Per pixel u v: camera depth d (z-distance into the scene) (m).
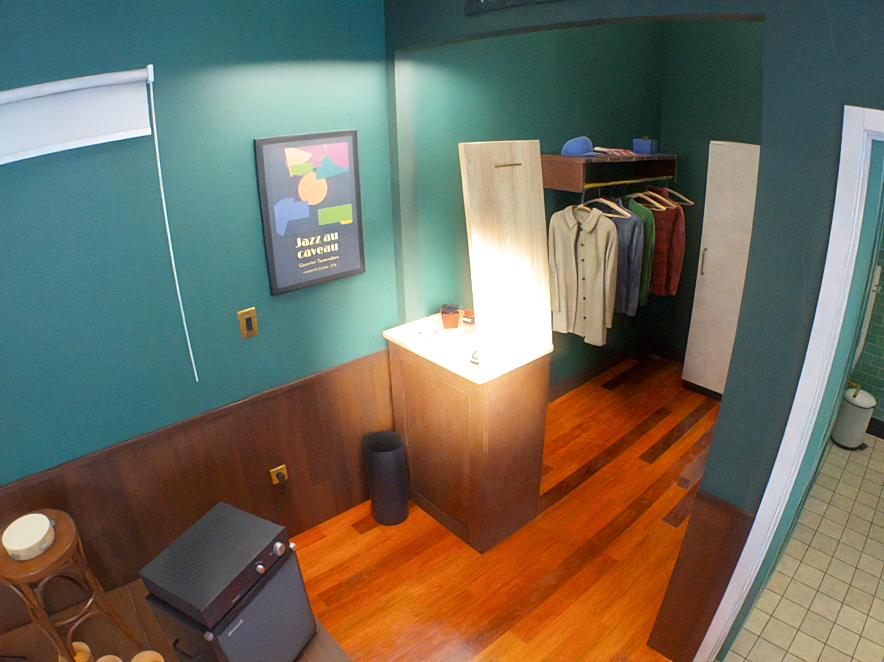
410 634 2.098
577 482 3.028
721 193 3.269
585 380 4.134
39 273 1.552
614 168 3.606
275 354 2.313
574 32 2.942
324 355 2.489
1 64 1.236
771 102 1.119
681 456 3.189
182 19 1.600
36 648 1.633
